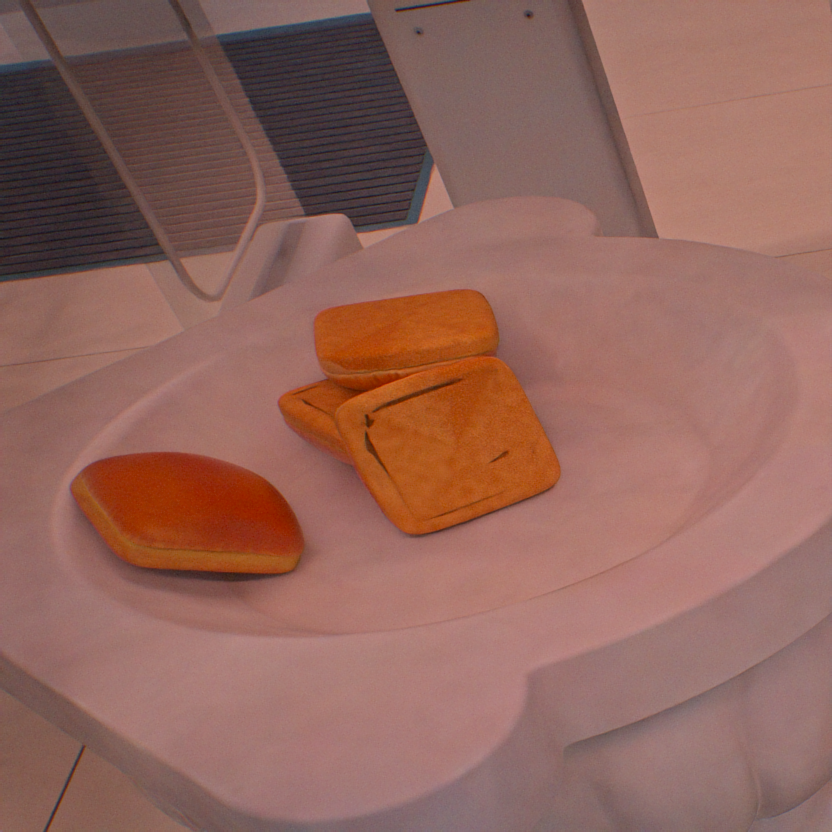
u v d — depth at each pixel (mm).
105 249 2255
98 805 1361
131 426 1077
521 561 985
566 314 1142
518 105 1424
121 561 978
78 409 1096
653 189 2150
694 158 2207
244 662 849
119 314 2097
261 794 767
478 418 1008
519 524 1017
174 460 1001
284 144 2465
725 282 1097
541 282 1150
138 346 2018
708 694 904
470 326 1059
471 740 773
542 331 1146
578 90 1416
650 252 1150
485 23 1378
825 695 949
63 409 1099
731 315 1072
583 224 1203
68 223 2346
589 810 917
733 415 1034
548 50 1393
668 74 2461
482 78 1408
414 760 768
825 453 916
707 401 1064
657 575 851
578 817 912
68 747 1426
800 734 948
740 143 2222
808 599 878
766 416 994
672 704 855
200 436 1095
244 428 1112
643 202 1545
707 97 2367
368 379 1049
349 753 780
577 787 904
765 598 855
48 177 2497
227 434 1105
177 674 850
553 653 814
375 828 753
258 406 1122
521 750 785
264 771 779
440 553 1006
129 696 842
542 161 1459
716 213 2064
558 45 1391
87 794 1374
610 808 922
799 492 890
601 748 892
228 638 868
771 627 867
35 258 2265
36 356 2037
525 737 788
